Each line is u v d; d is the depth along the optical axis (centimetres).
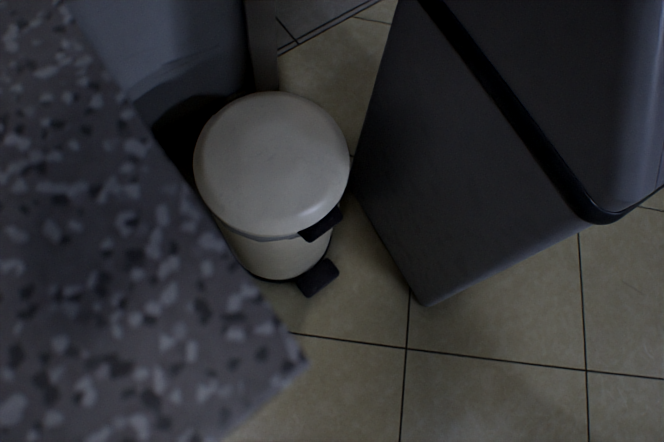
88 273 6.7
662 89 32.3
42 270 6.7
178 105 92.8
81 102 7.7
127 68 75.5
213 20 80.0
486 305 101.2
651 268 109.8
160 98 87.3
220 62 90.8
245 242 70.4
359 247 102.0
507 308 101.6
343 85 115.9
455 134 55.8
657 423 97.0
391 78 63.7
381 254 102.1
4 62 7.7
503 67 43.0
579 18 33.2
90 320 6.5
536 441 92.7
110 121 7.6
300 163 64.3
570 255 108.1
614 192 38.0
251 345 6.7
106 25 65.9
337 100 114.2
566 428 94.3
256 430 86.9
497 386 95.5
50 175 7.2
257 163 63.4
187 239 7.1
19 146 7.3
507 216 53.8
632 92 32.5
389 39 59.5
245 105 67.6
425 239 79.3
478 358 97.2
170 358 6.5
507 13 39.3
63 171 7.2
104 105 7.7
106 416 6.1
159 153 7.5
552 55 37.1
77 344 6.4
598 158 37.7
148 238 7.0
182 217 7.2
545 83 39.2
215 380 6.5
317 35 120.3
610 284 106.9
